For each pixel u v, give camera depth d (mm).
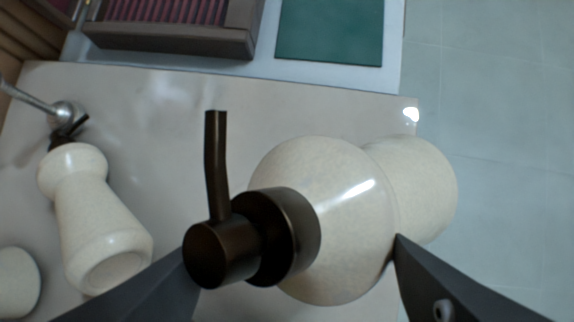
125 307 77
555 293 1018
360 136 339
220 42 352
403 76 1211
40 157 360
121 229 252
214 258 91
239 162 342
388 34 381
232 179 339
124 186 345
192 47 371
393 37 380
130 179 347
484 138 1145
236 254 92
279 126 347
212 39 348
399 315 1049
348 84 372
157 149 351
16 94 280
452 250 1078
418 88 1198
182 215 335
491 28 1228
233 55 377
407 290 106
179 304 100
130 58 399
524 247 1059
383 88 369
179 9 384
